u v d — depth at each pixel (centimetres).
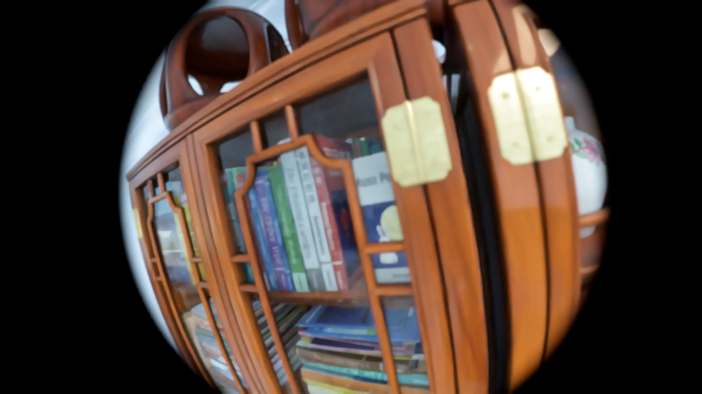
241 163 73.5
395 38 22.3
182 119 40.0
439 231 22.8
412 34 21.4
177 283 52.9
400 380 33.0
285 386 50.6
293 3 40.0
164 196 43.3
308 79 26.4
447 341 23.7
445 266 23.0
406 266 32.1
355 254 37.8
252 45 41.2
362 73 24.4
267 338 50.2
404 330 33.2
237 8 41.5
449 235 22.5
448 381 24.2
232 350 40.0
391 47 22.4
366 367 33.9
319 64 25.6
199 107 39.1
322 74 25.6
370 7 24.6
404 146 23.0
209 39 49.4
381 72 23.1
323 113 44.7
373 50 23.1
